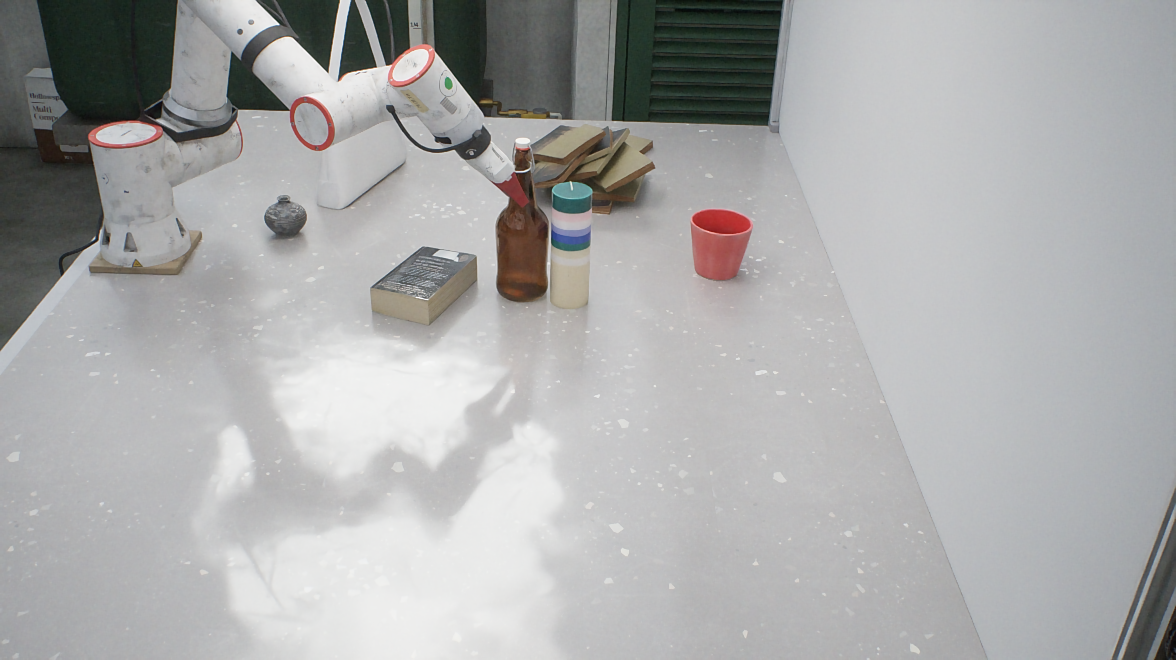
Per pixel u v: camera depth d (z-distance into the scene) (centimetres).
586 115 371.9
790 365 178.3
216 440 157.3
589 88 367.3
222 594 132.3
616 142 229.0
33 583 132.8
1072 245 108.9
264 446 156.5
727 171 243.6
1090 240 105.1
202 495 147.2
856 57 193.8
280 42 164.2
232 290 193.1
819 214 218.9
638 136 259.3
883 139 175.6
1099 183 103.7
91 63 380.4
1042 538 113.7
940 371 146.0
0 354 174.6
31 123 467.7
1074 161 108.9
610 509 147.4
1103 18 103.8
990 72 131.5
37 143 456.8
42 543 138.6
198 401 165.1
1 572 134.2
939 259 147.6
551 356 178.4
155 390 167.2
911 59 162.3
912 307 158.5
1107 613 99.9
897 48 169.5
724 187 236.3
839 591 135.8
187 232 203.0
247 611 130.1
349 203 222.7
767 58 366.9
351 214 219.8
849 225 195.3
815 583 136.8
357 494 148.4
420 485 150.3
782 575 137.9
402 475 152.0
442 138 171.7
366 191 229.1
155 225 195.7
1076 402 107.1
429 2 370.9
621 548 141.1
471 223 218.1
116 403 164.1
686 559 139.7
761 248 212.8
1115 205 100.5
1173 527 85.9
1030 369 117.8
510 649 126.4
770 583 136.6
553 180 219.3
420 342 180.8
